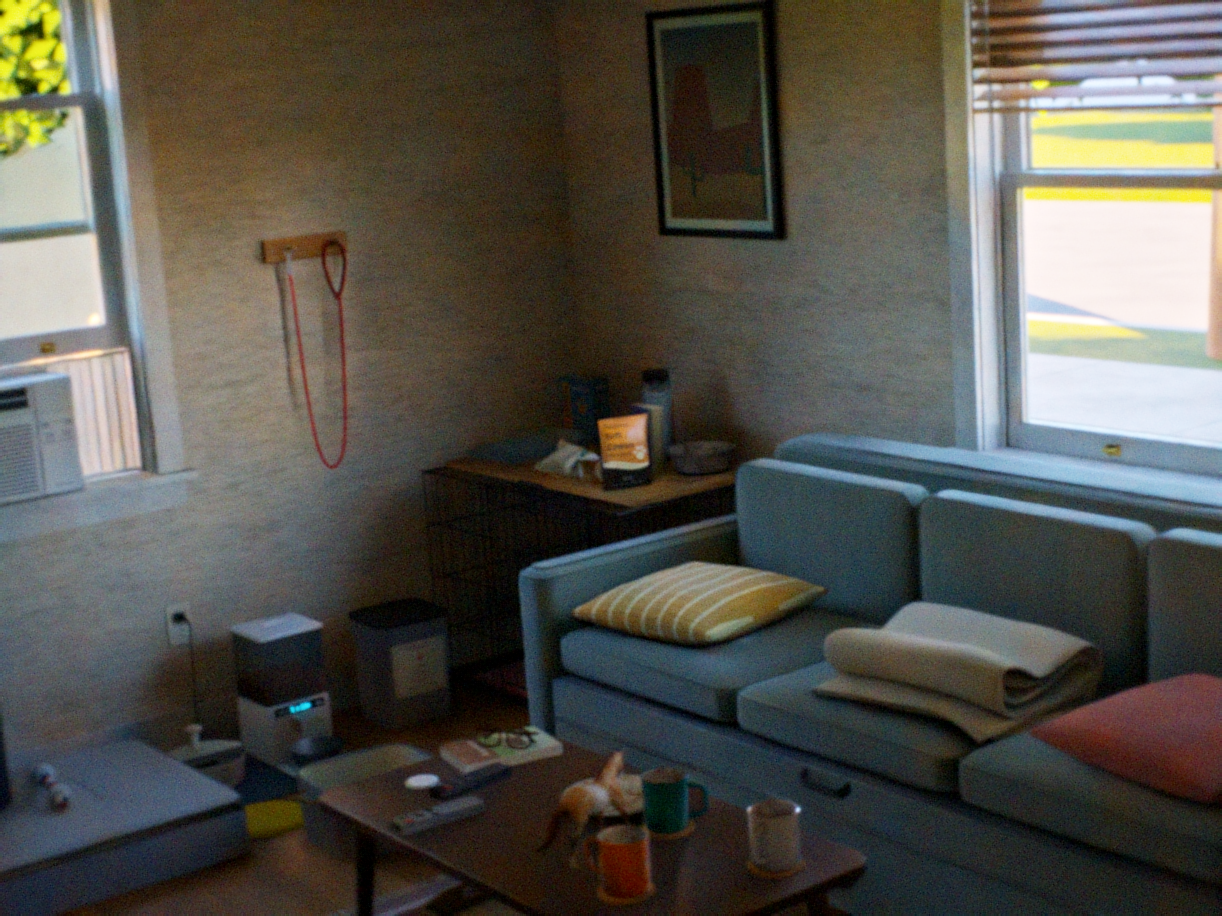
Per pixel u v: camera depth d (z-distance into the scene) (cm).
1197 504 400.9
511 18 570.4
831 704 395.4
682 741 426.0
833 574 463.3
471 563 554.2
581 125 579.0
